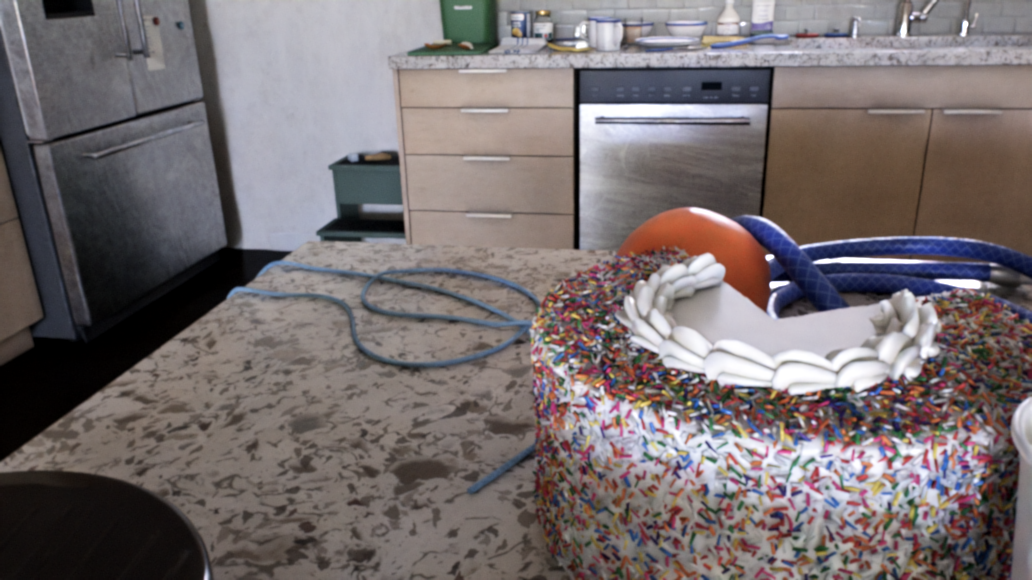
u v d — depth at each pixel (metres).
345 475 0.436
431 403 0.506
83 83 2.689
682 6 3.073
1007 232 2.570
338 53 3.393
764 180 2.675
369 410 0.500
